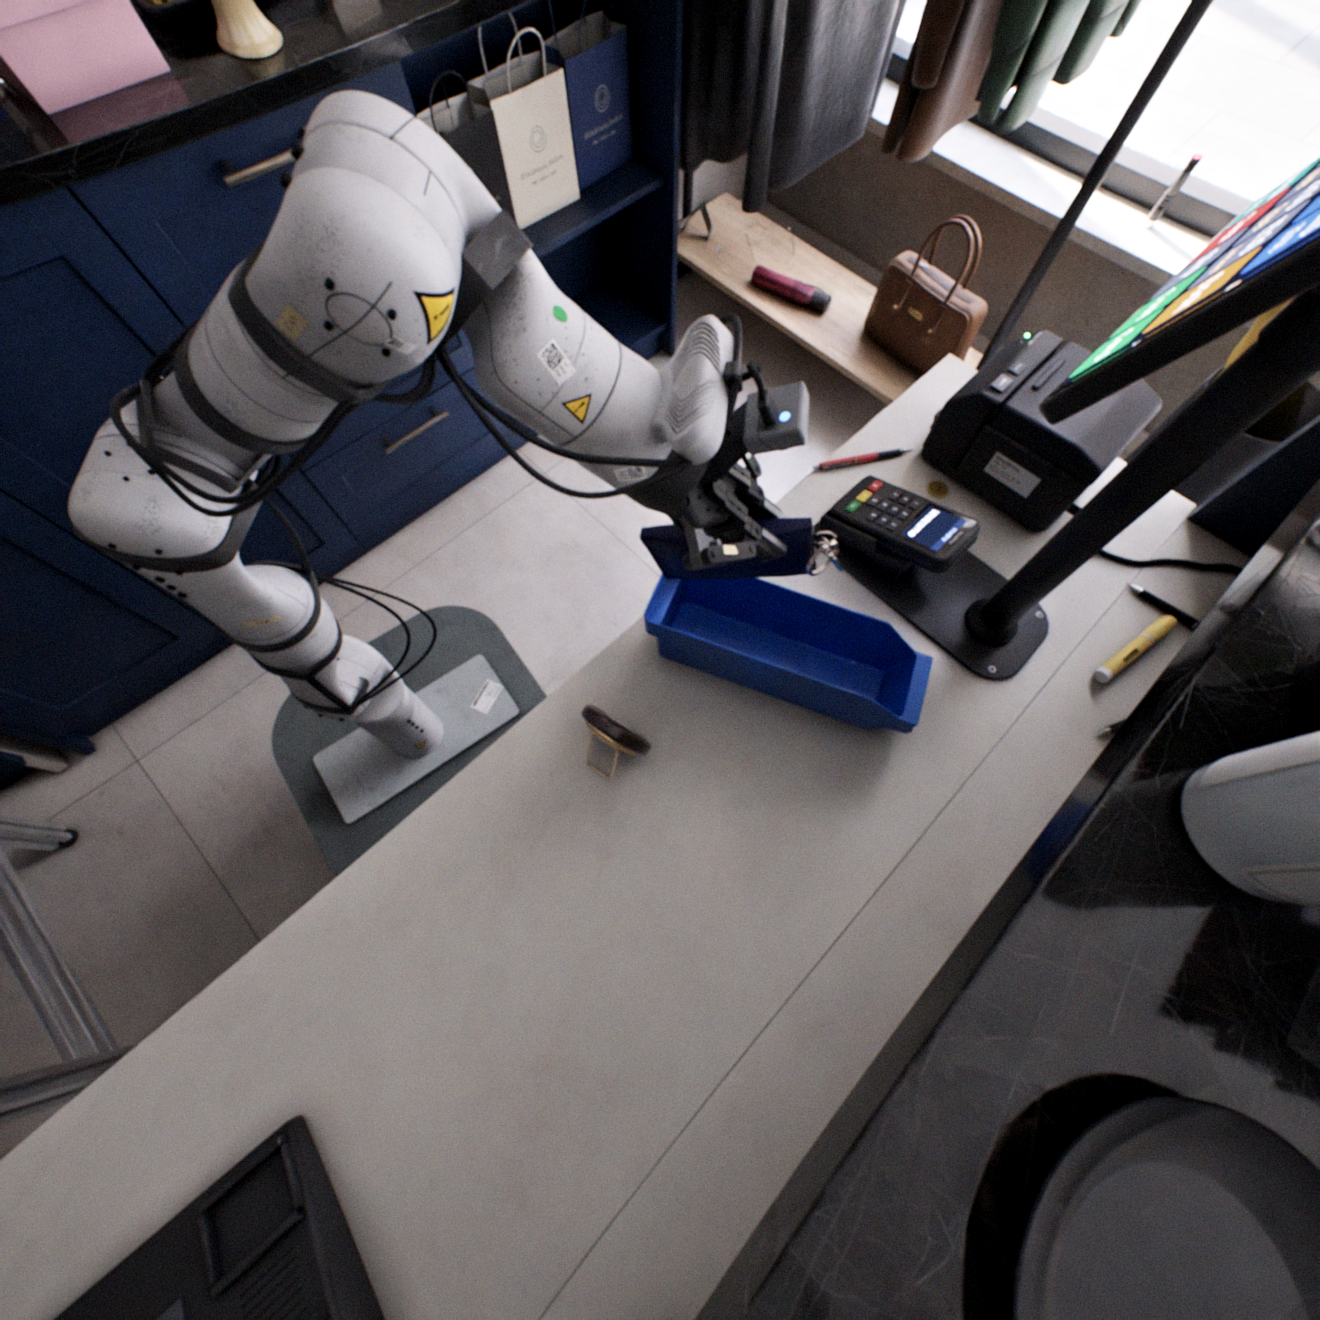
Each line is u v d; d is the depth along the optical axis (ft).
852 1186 0.825
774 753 2.139
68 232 2.764
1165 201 4.760
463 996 1.823
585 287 6.141
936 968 1.881
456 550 5.370
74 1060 3.143
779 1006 1.831
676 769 2.109
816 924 1.923
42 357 2.975
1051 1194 0.789
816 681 1.943
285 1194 1.555
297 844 4.367
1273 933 0.964
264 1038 1.774
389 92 3.208
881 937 1.912
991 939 0.967
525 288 1.017
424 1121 1.704
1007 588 2.118
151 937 4.123
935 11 3.378
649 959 1.873
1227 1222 0.818
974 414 2.343
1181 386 5.339
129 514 1.355
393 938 1.880
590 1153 1.683
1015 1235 0.813
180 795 4.487
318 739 3.668
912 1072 0.877
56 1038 3.292
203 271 3.156
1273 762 0.897
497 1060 1.761
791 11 3.999
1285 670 1.141
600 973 1.855
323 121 0.851
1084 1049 0.894
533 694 3.812
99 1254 1.605
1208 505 2.488
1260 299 0.929
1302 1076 0.893
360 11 3.081
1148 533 2.544
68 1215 1.633
